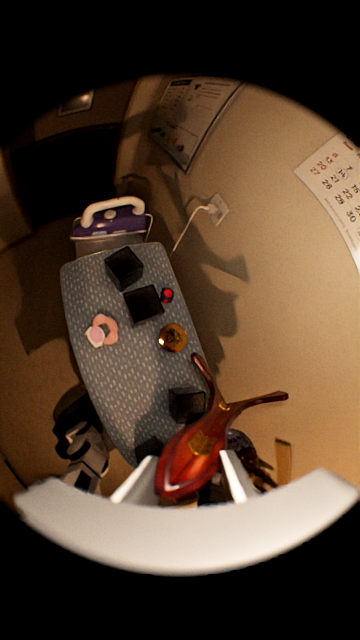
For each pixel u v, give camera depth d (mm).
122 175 968
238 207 348
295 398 354
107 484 866
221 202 381
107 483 870
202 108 155
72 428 731
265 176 225
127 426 373
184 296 843
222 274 524
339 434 192
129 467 995
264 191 254
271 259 332
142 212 438
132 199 371
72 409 851
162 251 506
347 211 110
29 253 1030
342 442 173
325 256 202
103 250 455
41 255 1081
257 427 548
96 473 376
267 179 226
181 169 441
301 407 333
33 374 911
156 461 70
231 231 413
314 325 274
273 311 380
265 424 497
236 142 211
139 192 954
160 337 440
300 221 219
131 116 351
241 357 560
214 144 268
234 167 278
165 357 446
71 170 1208
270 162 188
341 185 87
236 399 659
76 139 695
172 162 481
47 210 1137
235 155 247
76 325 383
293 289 304
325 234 182
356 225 107
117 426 364
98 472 393
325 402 255
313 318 273
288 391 378
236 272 461
